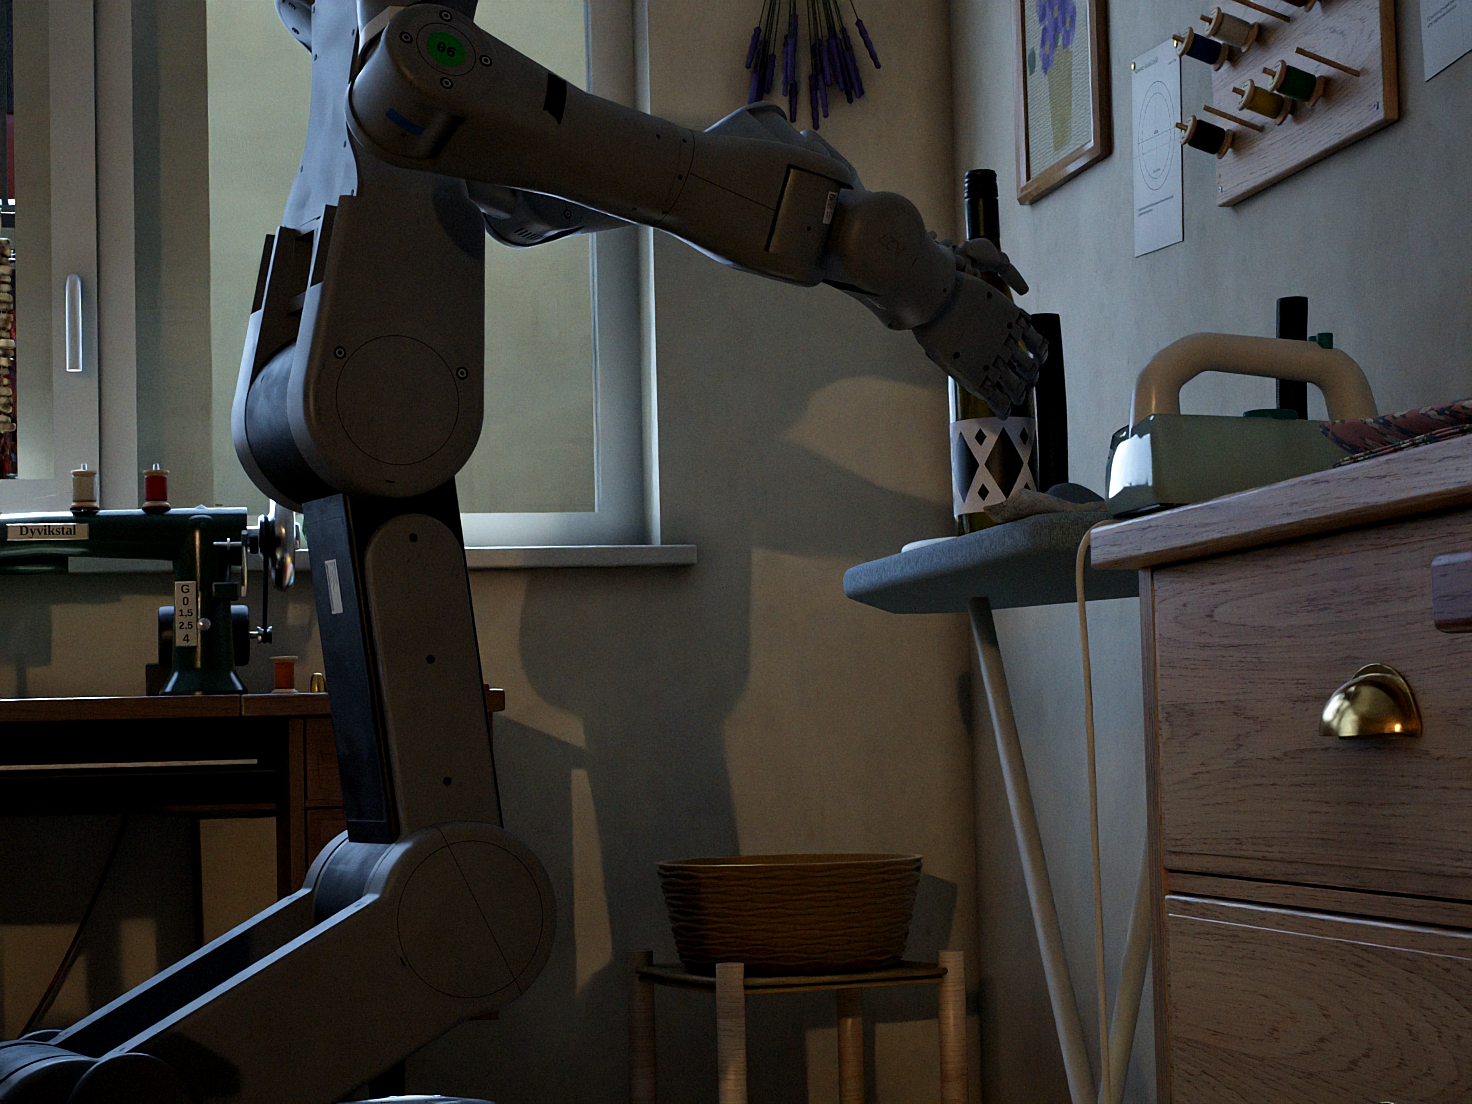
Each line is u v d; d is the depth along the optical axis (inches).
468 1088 142.75
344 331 92.10
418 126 82.62
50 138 145.89
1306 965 65.19
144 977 140.08
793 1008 146.17
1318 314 104.08
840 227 88.29
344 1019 90.54
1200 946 71.79
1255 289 109.97
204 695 123.80
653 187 85.05
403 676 93.64
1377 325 99.10
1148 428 82.75
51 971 139.26
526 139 83.20
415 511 94.69
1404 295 96.94
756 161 86.19
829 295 149.00
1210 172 114.45
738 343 147.90
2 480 144.34
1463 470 54.55
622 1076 144.26
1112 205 126.12
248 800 138.91
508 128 82.81
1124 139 124.46
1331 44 101.18
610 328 151.47
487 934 92.91
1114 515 86.14
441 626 94.35
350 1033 90.60
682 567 146.57
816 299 148.85
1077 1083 100.96
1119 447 85.16
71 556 131.08
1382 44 97.11
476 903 92.81
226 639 131.38
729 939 131.37
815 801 147.11
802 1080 146.01
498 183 84.88
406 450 92.79
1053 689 135.28
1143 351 122.43
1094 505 88.67
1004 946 143.65
